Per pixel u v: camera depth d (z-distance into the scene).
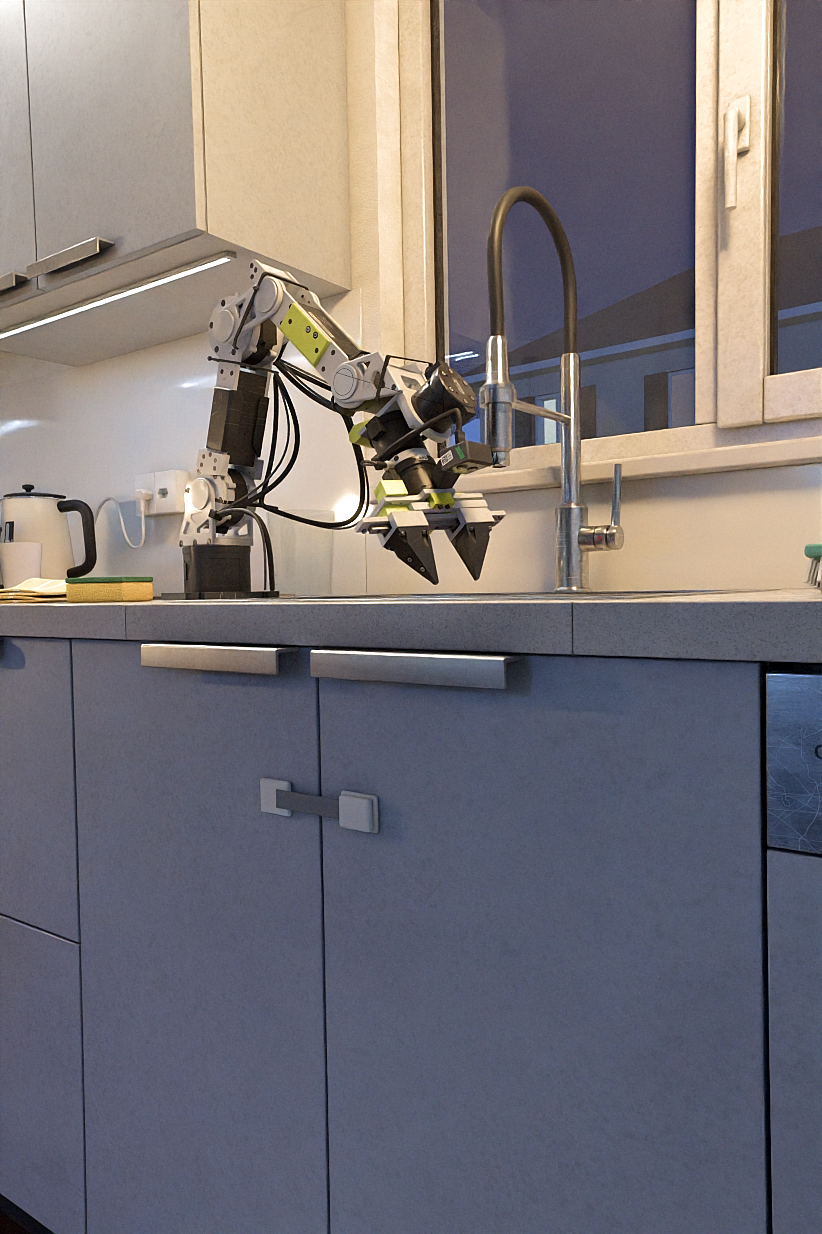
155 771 0.979
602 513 1.304
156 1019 0.996
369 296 1.554
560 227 1.198
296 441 1.212
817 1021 0.578
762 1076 0.601
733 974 0.608
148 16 1.337
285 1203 0.883
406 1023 0.782
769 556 1.167
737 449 1.162
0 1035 1.201
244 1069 0.912
